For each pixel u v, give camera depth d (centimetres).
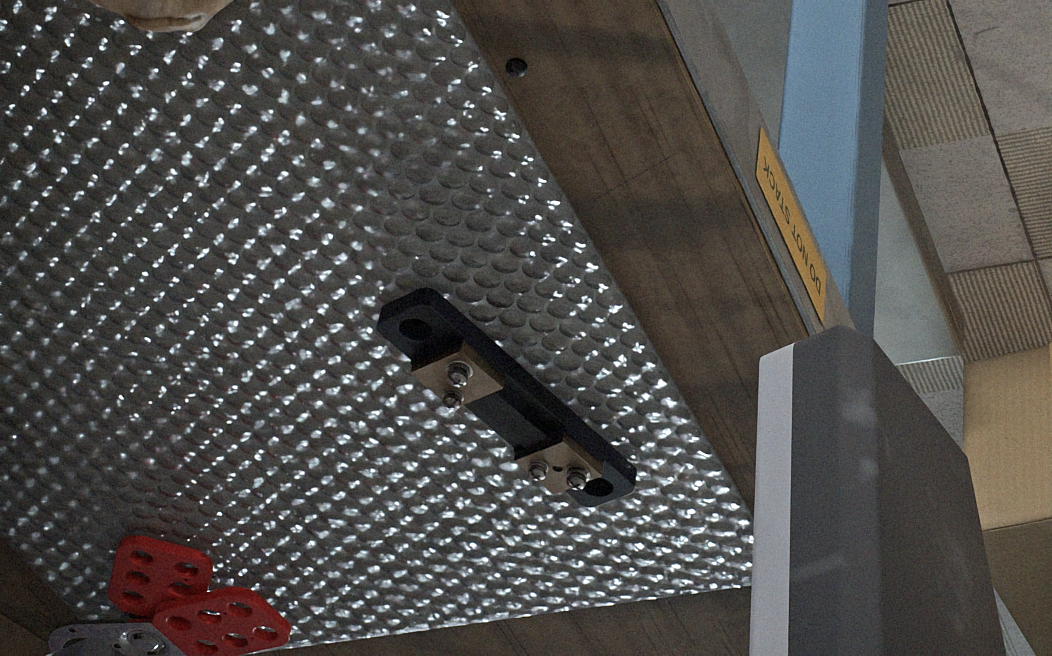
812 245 76.3
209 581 88.2
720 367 76.5
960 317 184.9
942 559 16.3
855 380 16.6
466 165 70.8
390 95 69.0
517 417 77.2
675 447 80.0
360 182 72.0
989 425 190.3
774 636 14.8
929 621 15.5
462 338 75.1
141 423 82.6
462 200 72.0
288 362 79.0
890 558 15.3
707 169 69.8
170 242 75.1
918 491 16.5
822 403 16.5
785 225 73.4
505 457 81.6
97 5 67.7
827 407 16.4
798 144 102.2
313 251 74.6
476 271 74.4
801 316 74.4
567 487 79.4
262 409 81.1
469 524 84.8
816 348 17.0
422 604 89.1
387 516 85.1
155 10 61.7
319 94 69.3
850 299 94.4
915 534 16.0
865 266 98.0
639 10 65.4
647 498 82.3
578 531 84.3
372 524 85.5
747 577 85.3
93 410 82.3
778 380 17.0
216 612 91.2
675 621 88.0
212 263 75.6
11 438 84.2
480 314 76.0
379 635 91.1
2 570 90.8
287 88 69.3
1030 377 191.9
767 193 71.9
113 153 72.3
